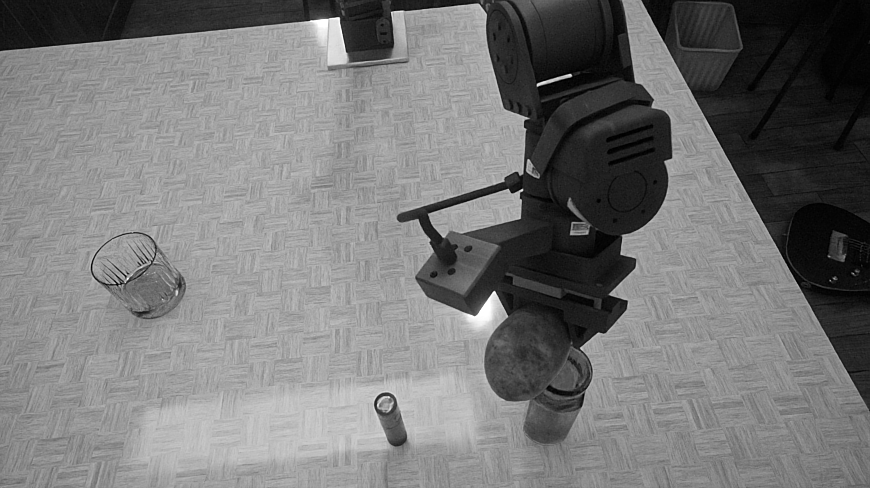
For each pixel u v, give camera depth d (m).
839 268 1.631
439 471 0.650
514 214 0.861
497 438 0.667
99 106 1.072
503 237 0.361
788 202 1.829
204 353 0.756
